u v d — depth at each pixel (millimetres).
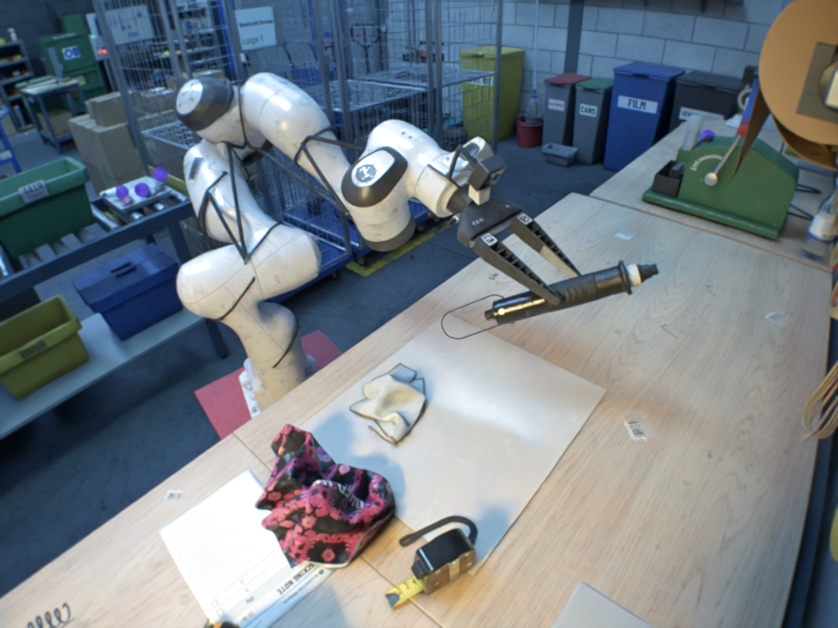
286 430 606
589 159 4124
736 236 1166
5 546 1370
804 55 358
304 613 486
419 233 3123
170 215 1693
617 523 560
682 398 723
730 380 748
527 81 4713
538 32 4357
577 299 601
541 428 686
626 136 3761
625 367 787
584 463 636
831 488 657
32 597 479
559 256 656
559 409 714
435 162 666
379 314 2408
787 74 376
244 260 736
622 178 1502
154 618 474
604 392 739
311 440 604
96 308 1687
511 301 640
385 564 532
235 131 825
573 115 4163
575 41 4169
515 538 553
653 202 1319
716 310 907
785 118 396
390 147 685
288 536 551
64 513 1493
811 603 524
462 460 646
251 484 622
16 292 1354
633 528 552
